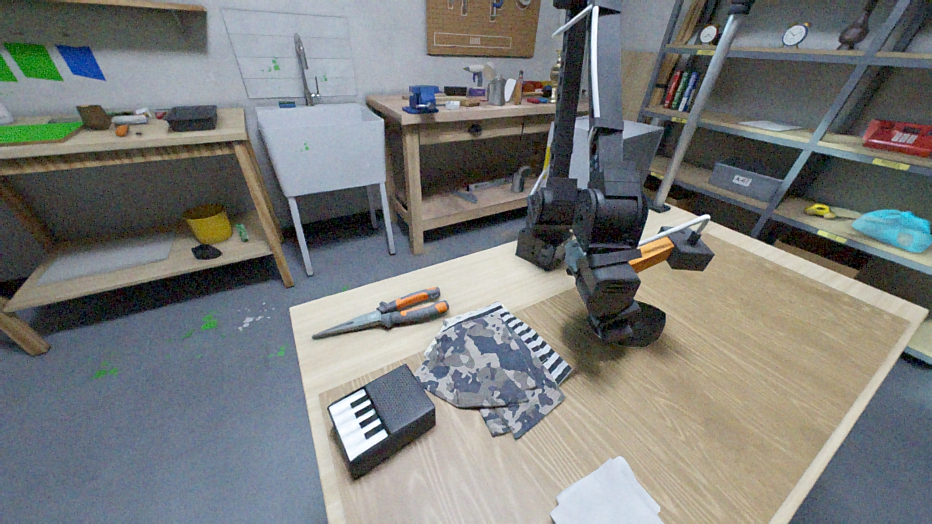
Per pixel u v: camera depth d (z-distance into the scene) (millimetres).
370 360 501
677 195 2573
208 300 1720
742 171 1948
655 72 2164
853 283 730
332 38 1831
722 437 422
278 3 1651
